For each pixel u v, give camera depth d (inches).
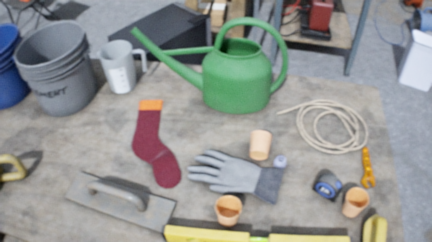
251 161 37.08
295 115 41.45
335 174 35.82
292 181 35.36
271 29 34.59
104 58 42.28
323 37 88.60
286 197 34.13
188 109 42.10
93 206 32.66
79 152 37.76
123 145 38.47
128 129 40.03
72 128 40.15
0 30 41.91
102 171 36.11
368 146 38.25
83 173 35.23
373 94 44.09
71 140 38.91
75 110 41.46
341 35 91.66
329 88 44.69
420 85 90.37
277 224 32.18
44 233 30.88
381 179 35.20
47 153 37.58
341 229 31.55
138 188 34.81
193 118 41.14
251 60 36.57
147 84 45.14
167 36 71.04
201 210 33.25
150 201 33.23
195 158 36.71
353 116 41.01
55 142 38.69
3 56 37.27
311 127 40.20
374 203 33.28
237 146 38.41
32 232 30.83
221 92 39.19
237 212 32.54
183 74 40.14
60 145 38.40
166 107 42.34
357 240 30.66
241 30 94.26
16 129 40.06
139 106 42.31
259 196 33.69
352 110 41.47
